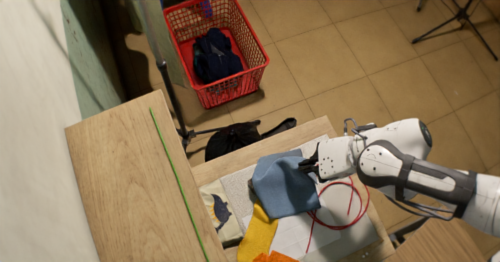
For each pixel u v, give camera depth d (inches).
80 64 41.81
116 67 81.14
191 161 78.20
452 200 25.23
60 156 24.12
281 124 78.99
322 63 87.18
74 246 20.29
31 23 26.19
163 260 23.77
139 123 27.37
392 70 86.83
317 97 83.85
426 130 32.67
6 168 15.35
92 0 74.48
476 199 24.60
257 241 42.90
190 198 25.36
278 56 87.75
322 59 87.59
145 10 40.23
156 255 23.89
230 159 46.80
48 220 18.11
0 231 12.72
